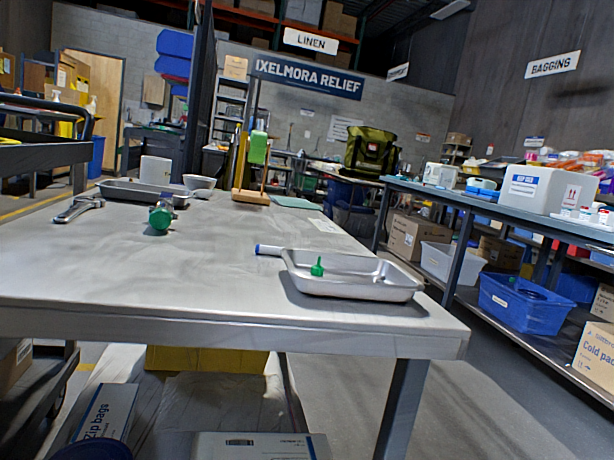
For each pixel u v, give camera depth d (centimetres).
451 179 278.9
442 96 1105.4
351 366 185.5
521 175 177.7
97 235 62.0
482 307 209.9
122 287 44.6
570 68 622.6
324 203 560.6
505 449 146.0
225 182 358.3
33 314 38.9
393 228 319.3
